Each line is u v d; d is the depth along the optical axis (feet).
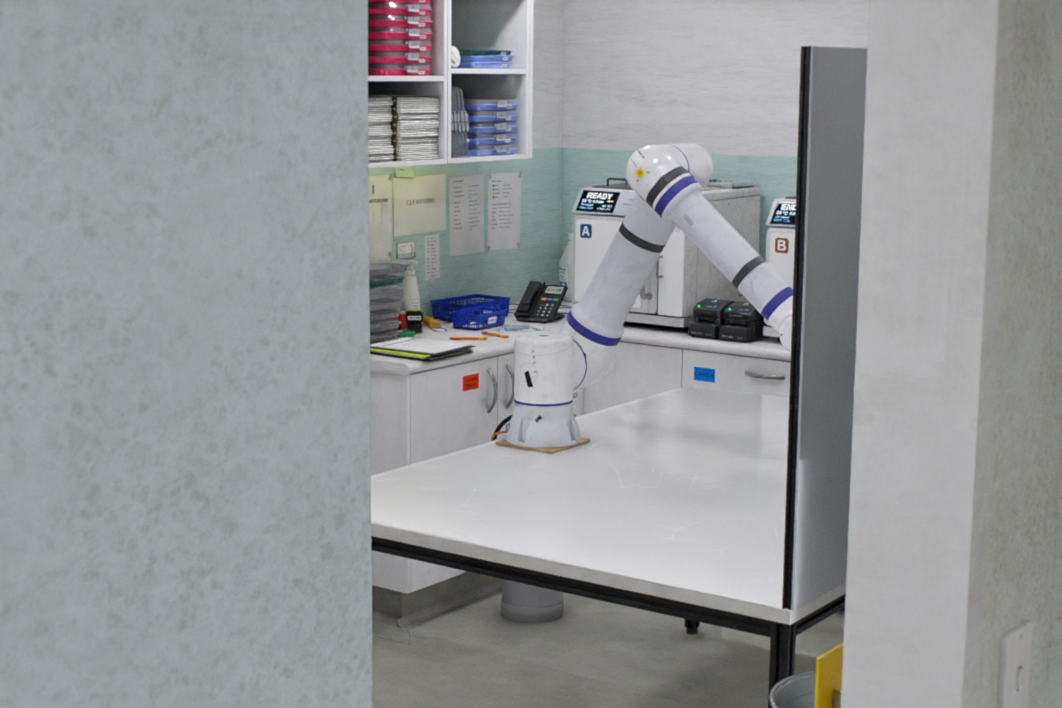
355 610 2.852
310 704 2.785
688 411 16.563
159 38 2.381
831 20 20.302
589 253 20.350
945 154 5.501
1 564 2.256
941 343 5.593
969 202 5.474
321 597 2.779
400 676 16.853
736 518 12.628
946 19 5.439
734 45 21.111
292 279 2.647
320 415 2.732
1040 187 5.875
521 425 14.873
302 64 2.615
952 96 5.461
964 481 5.608
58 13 2.237
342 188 2.718
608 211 20.146
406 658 17.369
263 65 2.549
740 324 19.335
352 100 2.715
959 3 5.407
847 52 10.282
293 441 2.687
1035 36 5.689
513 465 14.254
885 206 5.647
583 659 17.386
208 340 2.517
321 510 2.757
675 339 19.515
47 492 2.306
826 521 10.725
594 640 17.968
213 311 2.519
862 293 5.737
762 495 13.317
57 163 2.262
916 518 5.726
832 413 10.631
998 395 5.753
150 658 2.489
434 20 18.708
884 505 5.790
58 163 2.263
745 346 19.002
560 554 11.656
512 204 22.017
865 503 5.831
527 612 18.489
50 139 2.249
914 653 5.795
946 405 5.611
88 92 2.291
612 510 12.829
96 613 2.398
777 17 20.715
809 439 10.398
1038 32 5.708
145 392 2.429
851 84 10.372
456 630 18.250
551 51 22.403
